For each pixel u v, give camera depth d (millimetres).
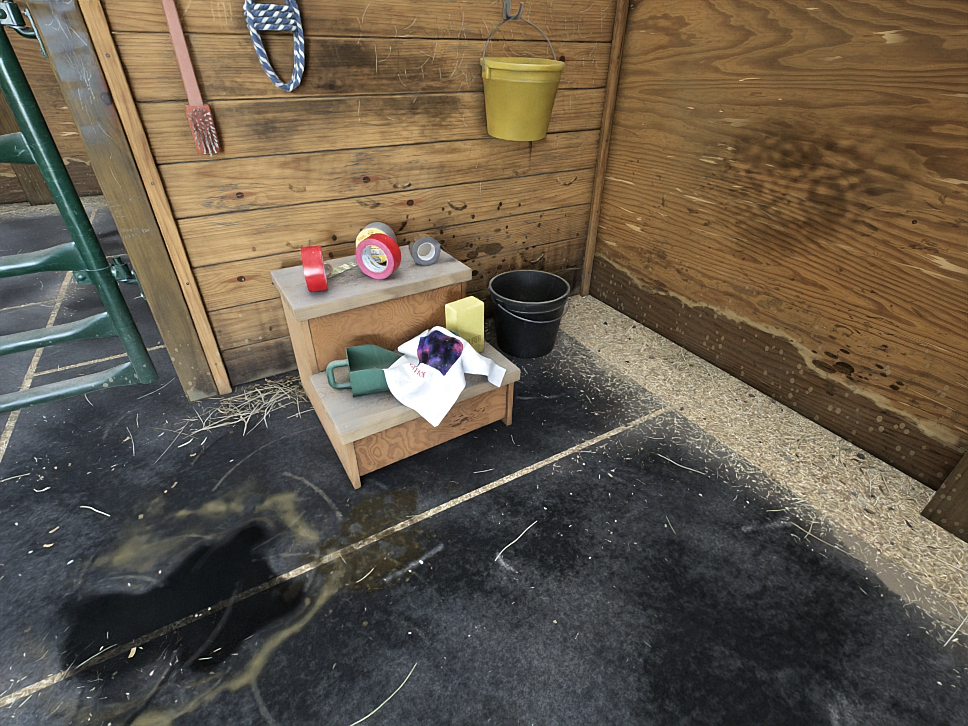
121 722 811
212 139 1237
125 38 1096
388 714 823
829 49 1199
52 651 906
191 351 1468
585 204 2016
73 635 930
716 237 1604
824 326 1380
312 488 1248
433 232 1720
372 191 1542
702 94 1516
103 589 1011
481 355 1413
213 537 1120
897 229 1174
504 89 1437
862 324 1294
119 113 1133
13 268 1182
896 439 1295
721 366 1719
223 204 1349
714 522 1166
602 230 2064
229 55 1203
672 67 1582
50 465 1311
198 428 1444
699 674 879
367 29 1326
